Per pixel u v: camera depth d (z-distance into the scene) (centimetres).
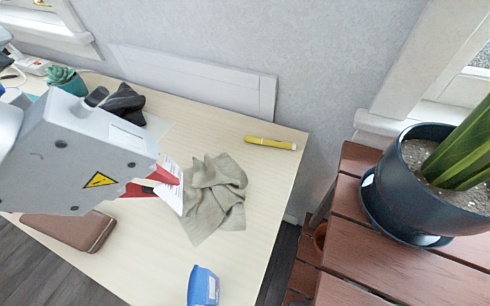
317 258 73.3
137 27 52.5
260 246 35.1
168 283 32.4
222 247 35.3
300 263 72.6
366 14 31.4
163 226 37.9
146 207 40.4
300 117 52.2
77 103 13.3
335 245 33.8
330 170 63.1
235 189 39.4
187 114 56.5
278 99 50.9
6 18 71.5
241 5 38.0
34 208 17.0
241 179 43.1
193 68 52.5
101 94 13.2
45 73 72.5
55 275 98.2
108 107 49.3
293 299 66.4
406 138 32.8
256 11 37.7
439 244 31.3
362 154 44.6
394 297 29.3
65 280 96.7
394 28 31.2
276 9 36.0
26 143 12.4
